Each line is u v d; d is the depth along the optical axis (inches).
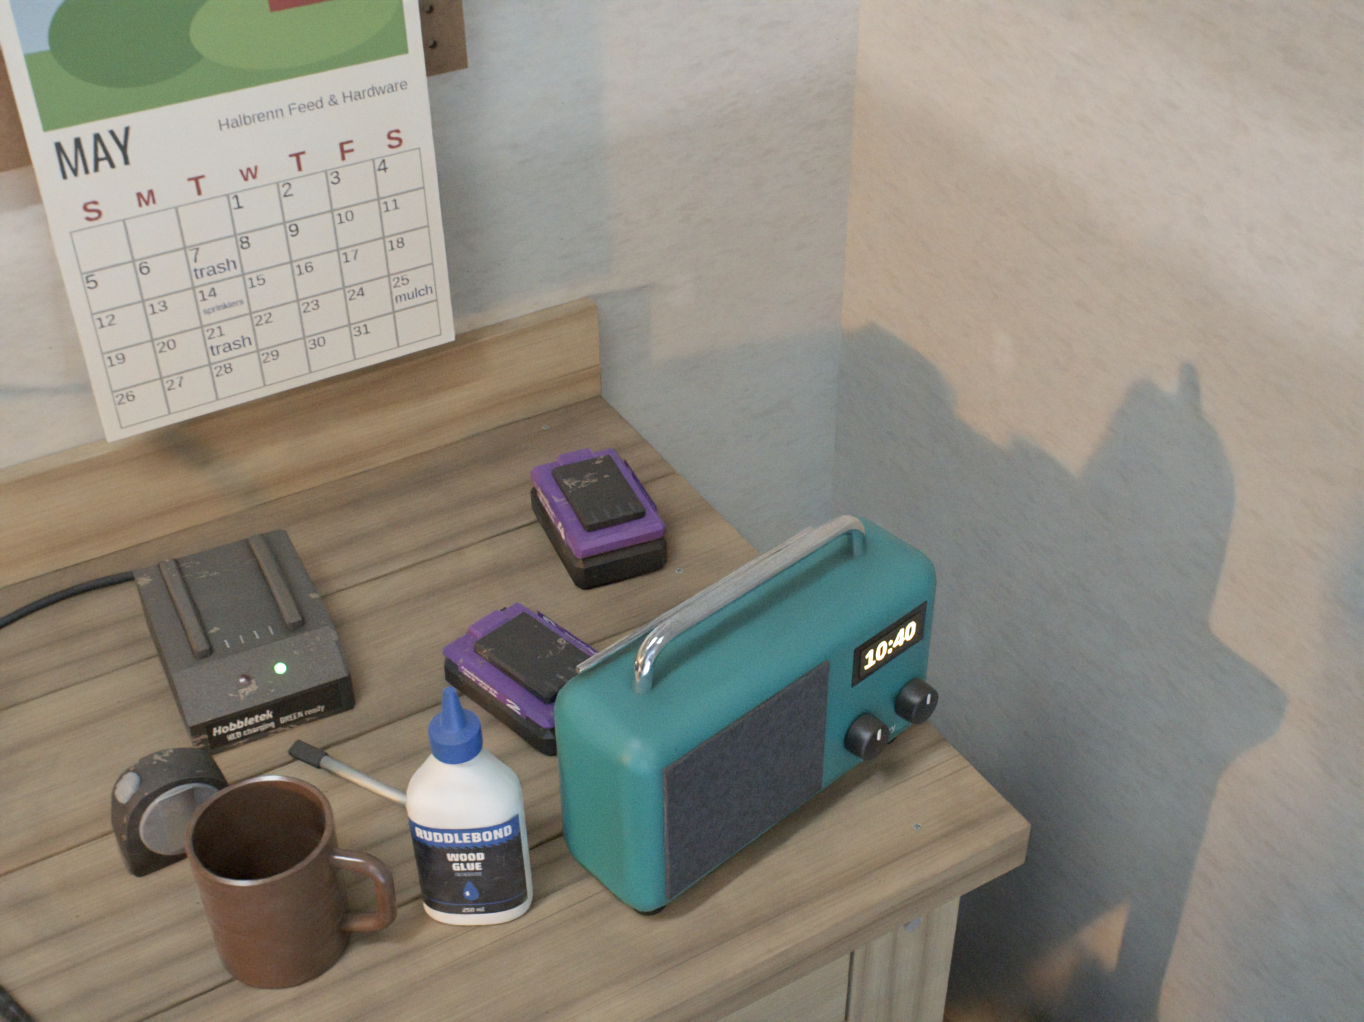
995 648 60.60
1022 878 64.16
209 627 44.50
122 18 40.88
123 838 39.58
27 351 46.43
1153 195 46.16
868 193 58.33
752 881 40.34
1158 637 52.20
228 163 44.26
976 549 59.60
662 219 55.66
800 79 55.59
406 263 48.74
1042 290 51.70
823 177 58.40
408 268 48.86
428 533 51.15
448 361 53.12
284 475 52.13
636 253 55.84
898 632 40.36
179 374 46.76
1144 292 47.73
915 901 40.76
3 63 41.13
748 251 58.39
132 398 46.39
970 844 41.27
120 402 46.26
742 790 38.48
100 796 42.53
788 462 65.23
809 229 59.35
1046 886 62.81
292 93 44.18
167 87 42.35
